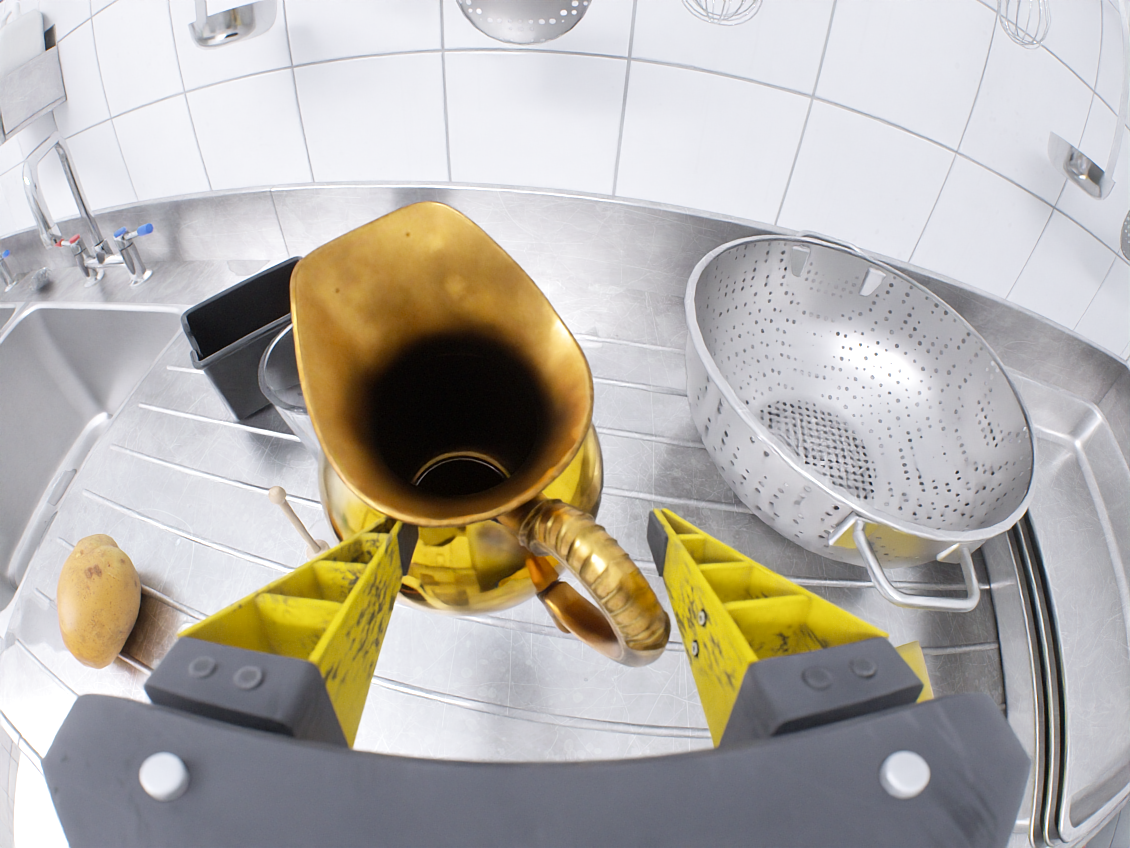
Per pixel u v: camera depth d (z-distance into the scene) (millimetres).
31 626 269
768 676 60
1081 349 487
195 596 330
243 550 363
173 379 488
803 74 385
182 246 644
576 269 608
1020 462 277
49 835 157
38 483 689
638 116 462
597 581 102
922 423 413
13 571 579
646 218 538
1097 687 223
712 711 74
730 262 412
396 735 285
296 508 394
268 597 76
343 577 91
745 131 450
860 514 233
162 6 343
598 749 287
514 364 145
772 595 89
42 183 545
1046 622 244
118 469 401
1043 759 182
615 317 576
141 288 618
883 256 510
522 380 147
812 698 55
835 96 392
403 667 317
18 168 505
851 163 444
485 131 500
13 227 627
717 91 423
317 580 92
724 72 406
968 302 509
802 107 413
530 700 308
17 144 459
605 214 543
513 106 473
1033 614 270
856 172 450
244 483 402
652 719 301
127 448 416
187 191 583
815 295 463
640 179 520
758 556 385
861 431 450
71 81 394
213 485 401
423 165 541
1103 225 346
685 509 414
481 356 150
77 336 666
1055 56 228
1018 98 300
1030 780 187
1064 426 428
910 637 330
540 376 140
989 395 342
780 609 79
